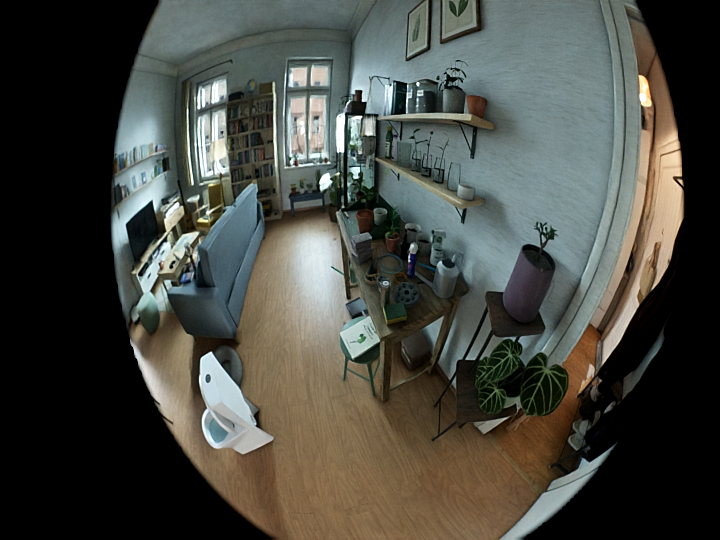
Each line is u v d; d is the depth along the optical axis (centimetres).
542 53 38.0
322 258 234.2
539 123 47.5
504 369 36.1
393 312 68.6
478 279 83.9
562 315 39.2
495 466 38.6
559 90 36.2
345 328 103.5
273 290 164.2
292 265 209.2
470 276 89.3
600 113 22.2
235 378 59.3
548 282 37.6
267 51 218.4
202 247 69.8
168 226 96.0
